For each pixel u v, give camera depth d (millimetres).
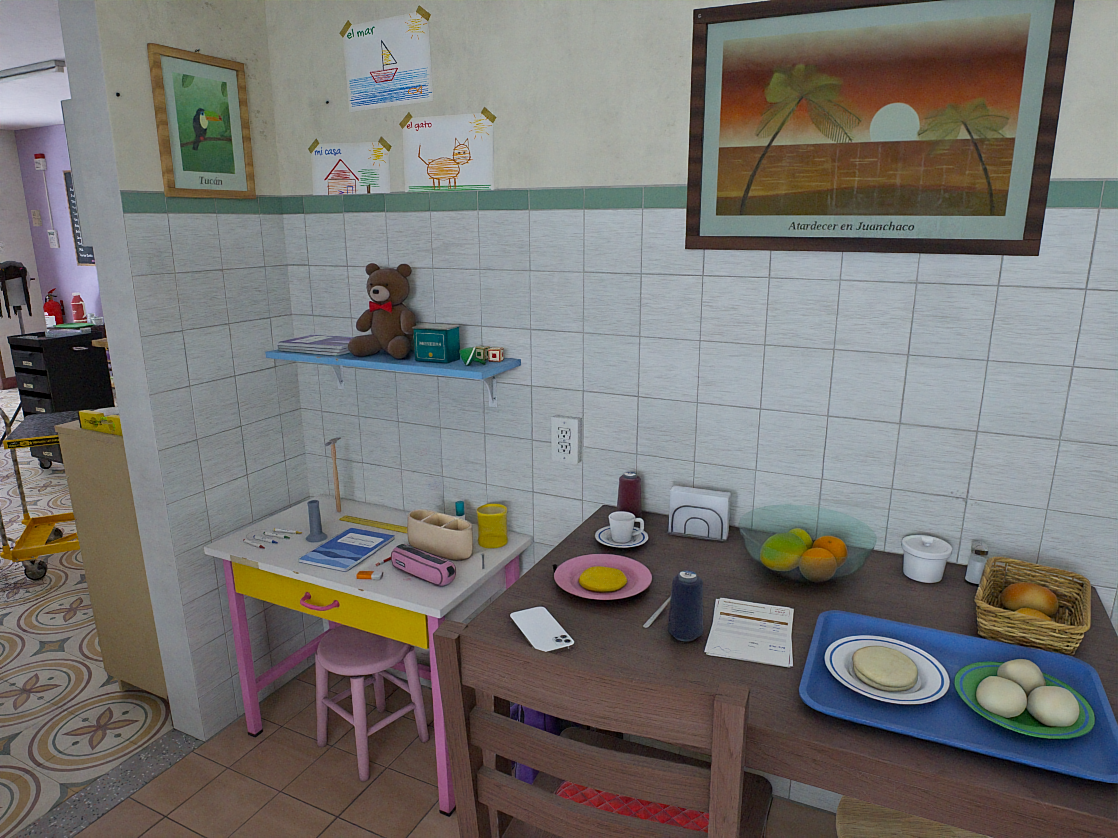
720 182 1597
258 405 2160
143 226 1769
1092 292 1354
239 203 2017
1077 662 1169
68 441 2106
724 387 1708
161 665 2174
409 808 1873
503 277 1891
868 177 1470
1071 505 1454
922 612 1375
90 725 2173
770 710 1099
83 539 2196
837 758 1021
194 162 1870
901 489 1592
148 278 1798
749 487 1740
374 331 1974
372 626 1798
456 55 1803
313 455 2343
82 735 2128
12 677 2401
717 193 1606
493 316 1931
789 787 1887
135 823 1811
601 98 1674
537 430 1957
